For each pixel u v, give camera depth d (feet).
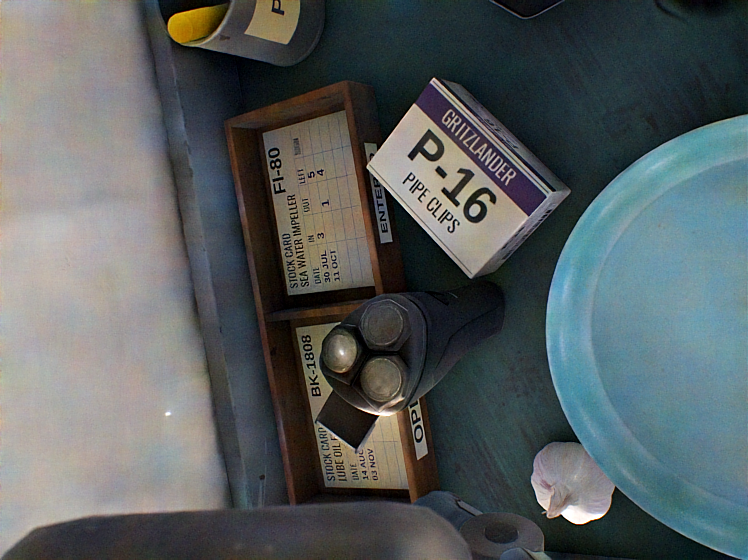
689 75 1.297
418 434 1.618
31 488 1.334
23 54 1.431
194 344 1.721
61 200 1.463
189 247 1.703
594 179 1.408
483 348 1.578
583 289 1.409
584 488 1.359
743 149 1.237
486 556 0.478
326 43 1.701
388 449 1.718
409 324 1.133
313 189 1.745
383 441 1.723
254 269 1.756
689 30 1.288
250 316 1.778
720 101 1.276
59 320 1.426
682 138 1.225
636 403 1.396
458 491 1.654
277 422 1.773
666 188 1.318
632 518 1.447
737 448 1.309
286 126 1.766
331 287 1.751
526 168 1.344
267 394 1.795
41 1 1.481
